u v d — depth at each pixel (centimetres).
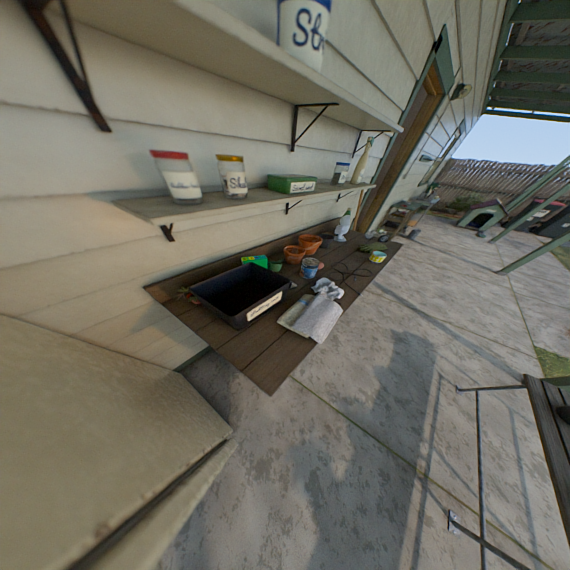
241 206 45.8
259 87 45.4
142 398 48.2
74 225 39.1
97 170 36.4
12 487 16.6
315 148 79.6
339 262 103.4
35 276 39.8
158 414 47.3
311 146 75.5
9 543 13.9
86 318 53.0
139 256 53.2
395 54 79.0
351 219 182.4
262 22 40.8
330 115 68.2
